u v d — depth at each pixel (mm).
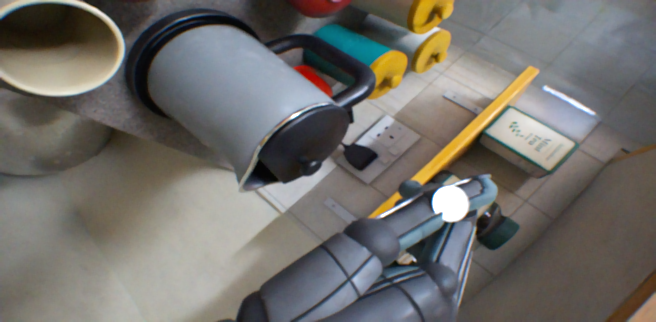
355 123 624
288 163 291
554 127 516
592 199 408
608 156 475
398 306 105
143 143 779
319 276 109
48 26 237
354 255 116
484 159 534
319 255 119
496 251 480
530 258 417
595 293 228
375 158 569
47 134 589
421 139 577
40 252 573
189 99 288
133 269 664
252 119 260
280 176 309
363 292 110
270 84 273
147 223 693
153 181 728
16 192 663
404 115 602
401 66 485
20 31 225
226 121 270
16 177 704
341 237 125
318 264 114
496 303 373
